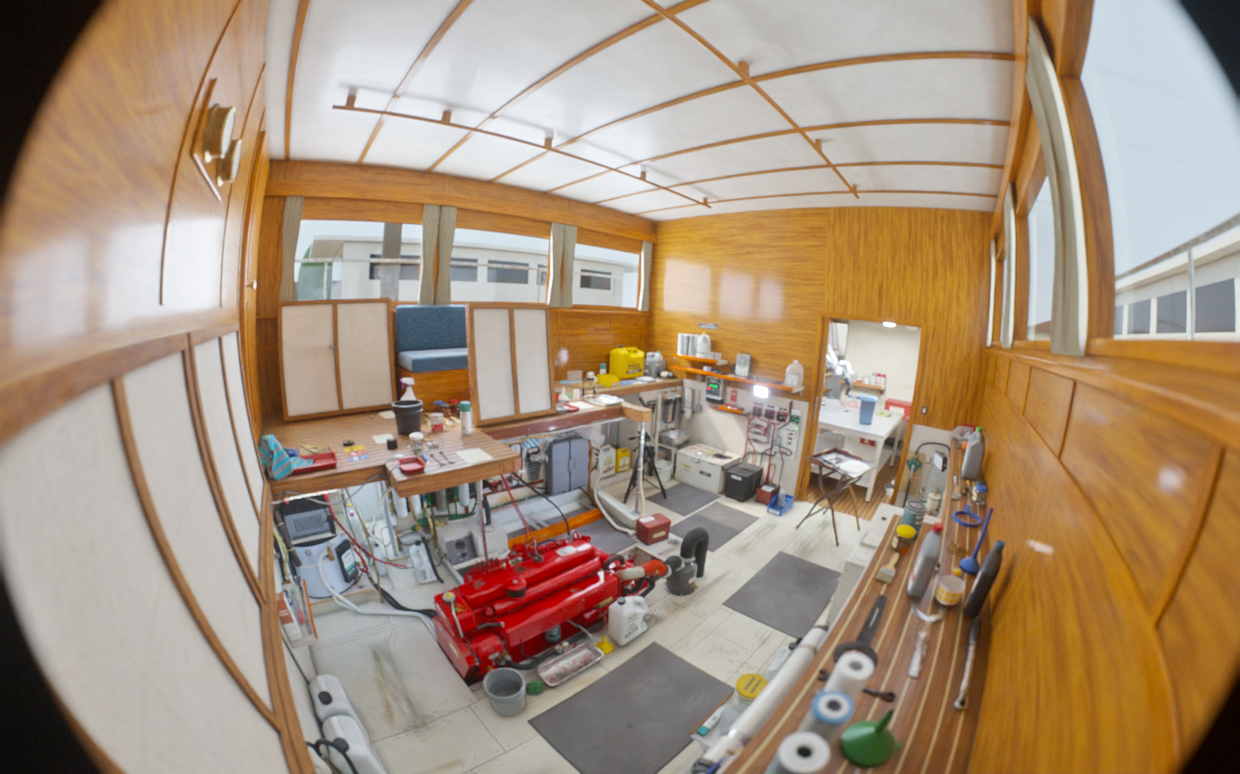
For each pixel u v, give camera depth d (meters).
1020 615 0.558
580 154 2.716
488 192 3.332
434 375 2.790
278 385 2.302
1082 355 0.506
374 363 2.676
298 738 0.395
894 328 5.359
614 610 2.029
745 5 0.992
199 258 0.720
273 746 0.290
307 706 0.907
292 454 1.614
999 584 0.833
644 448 3.987
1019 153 1.031
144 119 0.182
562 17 1.120
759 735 0.585
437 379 2.812
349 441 1.981
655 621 2.275
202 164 0.543
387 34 1.013
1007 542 0.914
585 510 3.717
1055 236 0.654
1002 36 0.642
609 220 4.444
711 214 4.387
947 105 1.266
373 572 2.344
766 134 2.119
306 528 1.775
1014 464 1.119
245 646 0.427
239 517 0.741
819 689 0.667
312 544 1.758
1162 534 0.157
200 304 0.778
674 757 1.301
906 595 0.981
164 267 0.445
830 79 1.387
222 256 1.016
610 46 1.344
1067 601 0.360
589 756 1.288
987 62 0.831
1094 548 0.332
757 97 1.700
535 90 1.706
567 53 1.391
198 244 0.690
